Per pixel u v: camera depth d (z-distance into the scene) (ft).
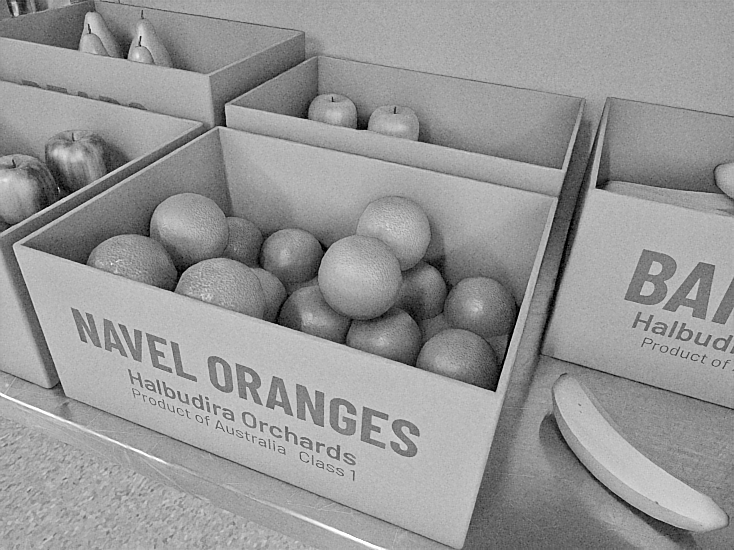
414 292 1.970
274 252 2.120
